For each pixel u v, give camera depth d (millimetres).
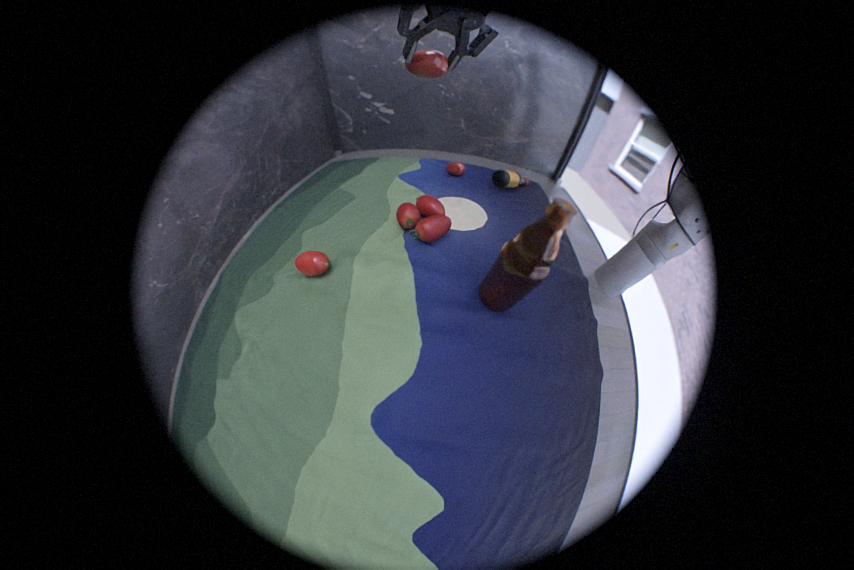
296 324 233
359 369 206
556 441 143
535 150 491
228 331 215
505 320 235
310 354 211
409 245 312
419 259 295
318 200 417
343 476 129
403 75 321
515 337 228
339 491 115
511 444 148
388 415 176
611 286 244
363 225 343
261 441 131
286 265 294
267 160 338
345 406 180
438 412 182
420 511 107
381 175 478
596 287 274
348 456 143
